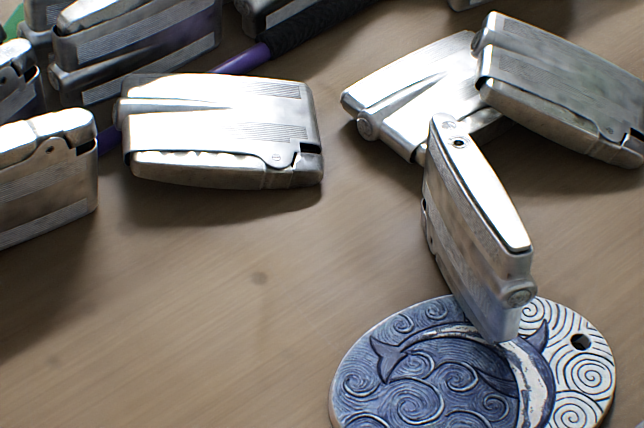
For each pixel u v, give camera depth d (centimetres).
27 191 35.7
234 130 39.3
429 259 38.1
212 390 34.4
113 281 36.8
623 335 36.4
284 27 43.6
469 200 33.8
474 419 33.6
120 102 39.1
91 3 39.1
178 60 42.9
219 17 43.1
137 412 33.7
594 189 40.5
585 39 45.8
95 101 41.5
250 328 35.9
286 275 37.3
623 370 35.6
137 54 41.2
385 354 34.9
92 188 37.6
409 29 45.5
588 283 37.7
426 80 41.6
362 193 39.8
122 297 36.4
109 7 39.1
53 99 42.0
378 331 35.5
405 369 34.6
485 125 40.5
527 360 35.0
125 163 38.6
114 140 40.1
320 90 43.0
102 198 39.0
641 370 35.6
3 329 35.4
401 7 46.4
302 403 34.3
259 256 37.8
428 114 40.5
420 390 34.2
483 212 33.1
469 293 35.0
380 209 39.4
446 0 46.8
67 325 35.6
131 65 41.4
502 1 47.0
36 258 37.2
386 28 45.5
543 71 40.9
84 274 36.9
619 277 38.0
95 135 36.0
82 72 40.1
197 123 39.2
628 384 35.2
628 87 42.4
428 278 37.5
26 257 37.2
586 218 39.6
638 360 35.8
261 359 35.2
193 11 41.8
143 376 34.6
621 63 45.0
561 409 34.0
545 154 41.5
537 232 39.1
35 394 33.9
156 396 34.1
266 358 35.2
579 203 40.0
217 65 43.6
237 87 40.7
